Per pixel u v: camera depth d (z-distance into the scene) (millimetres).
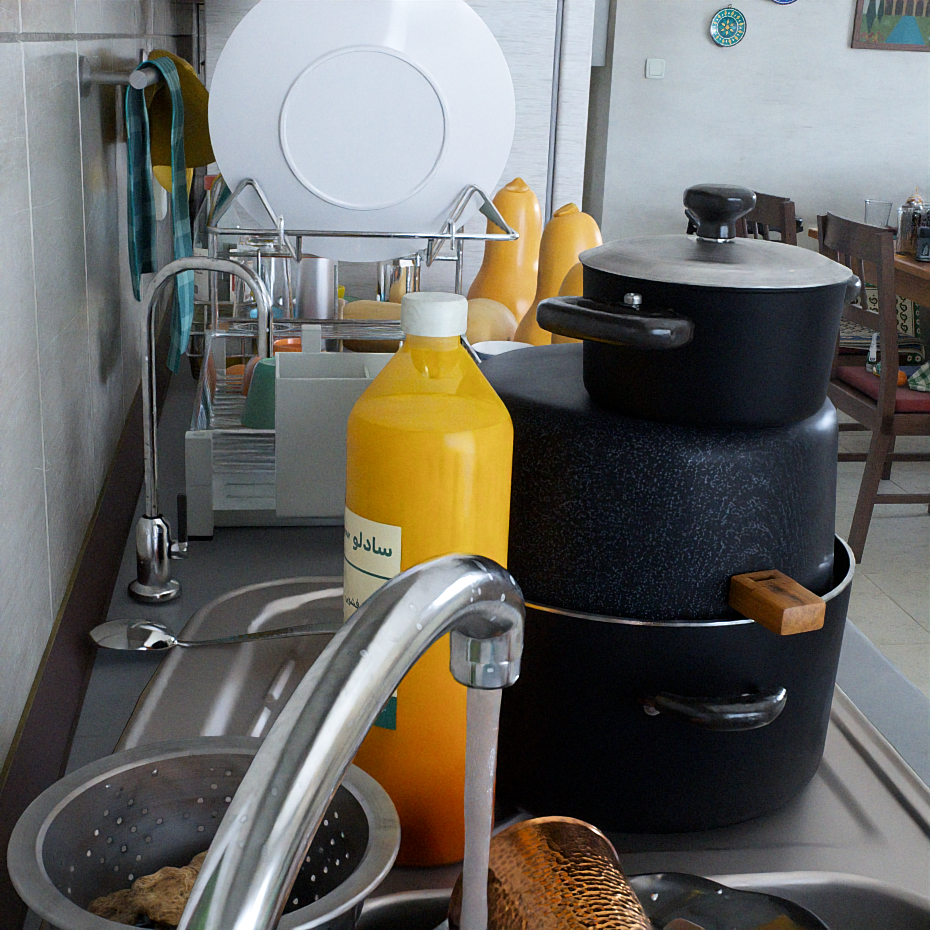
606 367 723
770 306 679
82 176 1084
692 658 725
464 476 667
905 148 6081
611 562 726
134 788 643
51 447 919
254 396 1335
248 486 1313
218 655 956
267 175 1163
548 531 736
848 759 861
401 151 1158
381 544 678
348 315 1874
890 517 4159
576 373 812
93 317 1149
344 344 1893
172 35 2197
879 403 3651
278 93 1120
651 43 5786
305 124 1135
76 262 1047
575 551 730
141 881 592
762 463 723
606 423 720
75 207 1042
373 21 1101
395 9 1102
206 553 1150
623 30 5754
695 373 692
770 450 725
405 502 668
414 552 674
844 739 885
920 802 805
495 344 1609
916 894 725
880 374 3639
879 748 866
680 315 662
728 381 691
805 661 761
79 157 1066
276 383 1075
